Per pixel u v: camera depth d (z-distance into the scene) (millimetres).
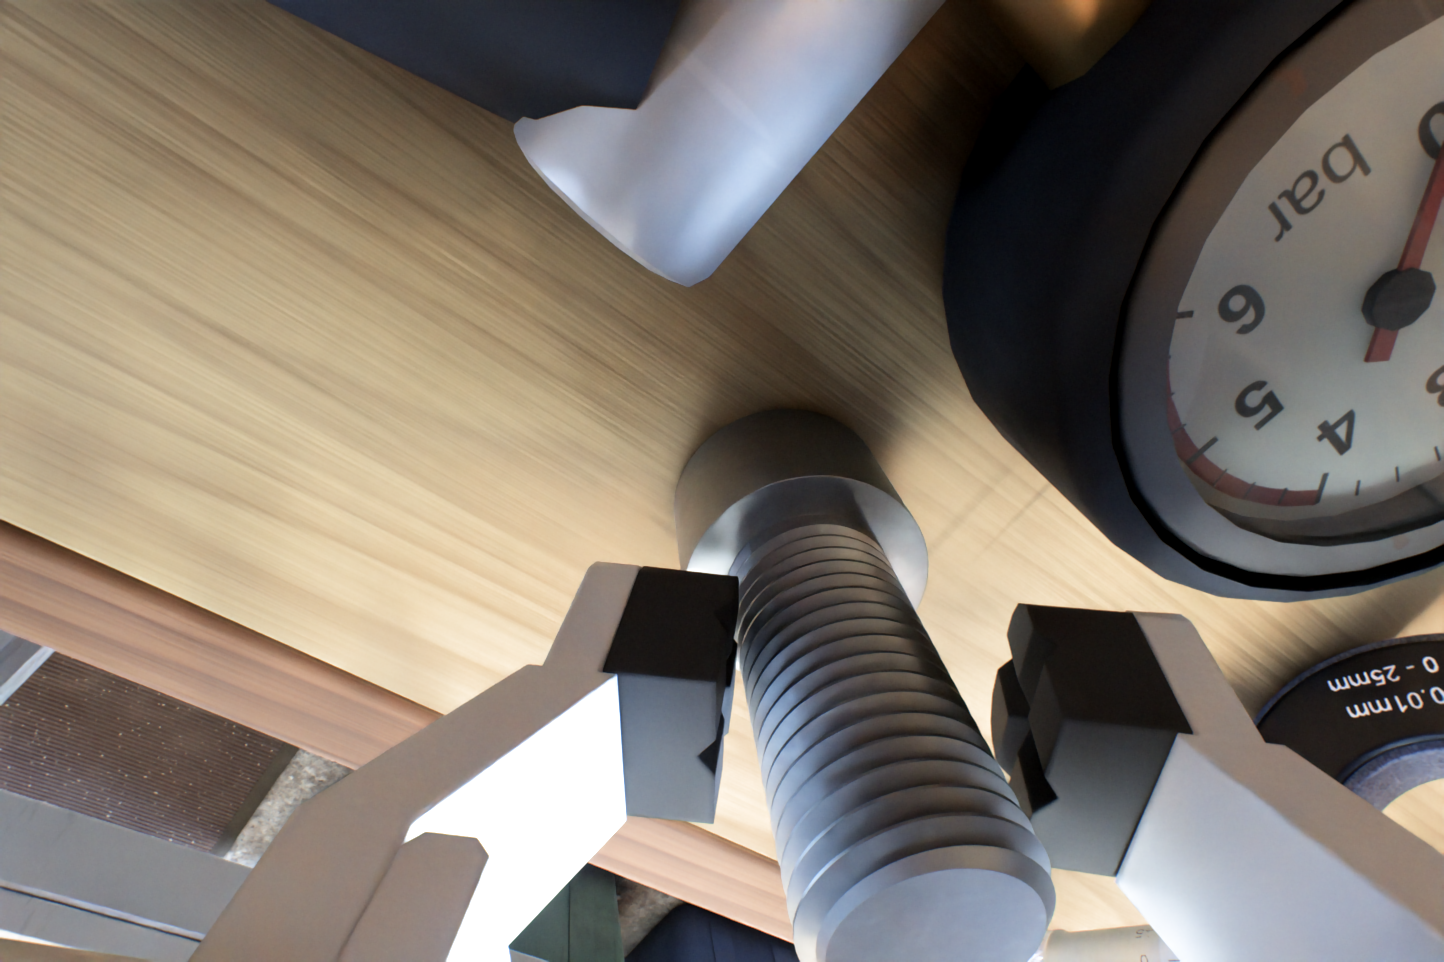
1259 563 84
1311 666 142
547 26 63
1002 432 104
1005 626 130
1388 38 61
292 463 105
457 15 63
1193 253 67
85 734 1214
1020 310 79
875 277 102
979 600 127
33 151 86
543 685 63
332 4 65
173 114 86
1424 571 86
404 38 66
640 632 69
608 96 67
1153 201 65
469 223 94
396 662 121
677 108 67
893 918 55
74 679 1168
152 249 92
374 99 87
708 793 71
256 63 85
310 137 88
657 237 72
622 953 1337
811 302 102
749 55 66
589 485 111
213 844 1344
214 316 96
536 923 1270
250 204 91
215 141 87
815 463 93
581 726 63
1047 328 74
